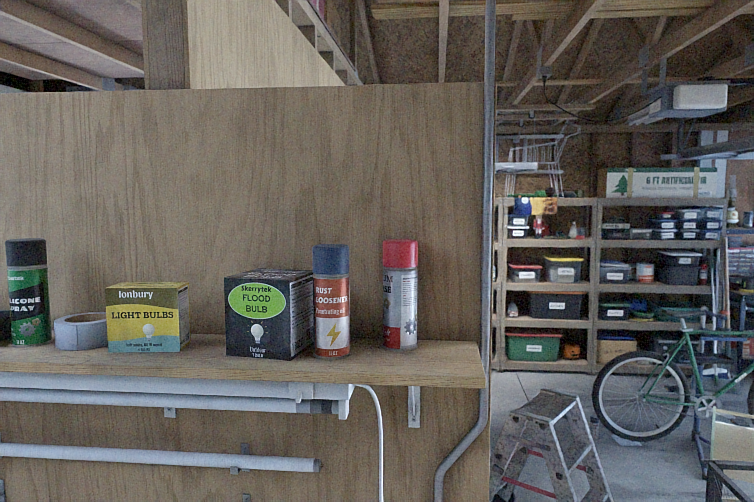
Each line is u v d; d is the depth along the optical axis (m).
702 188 5.279
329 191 1.040
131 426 1.133
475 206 1.015
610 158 5.828
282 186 1.049
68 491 1.164
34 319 0.999
